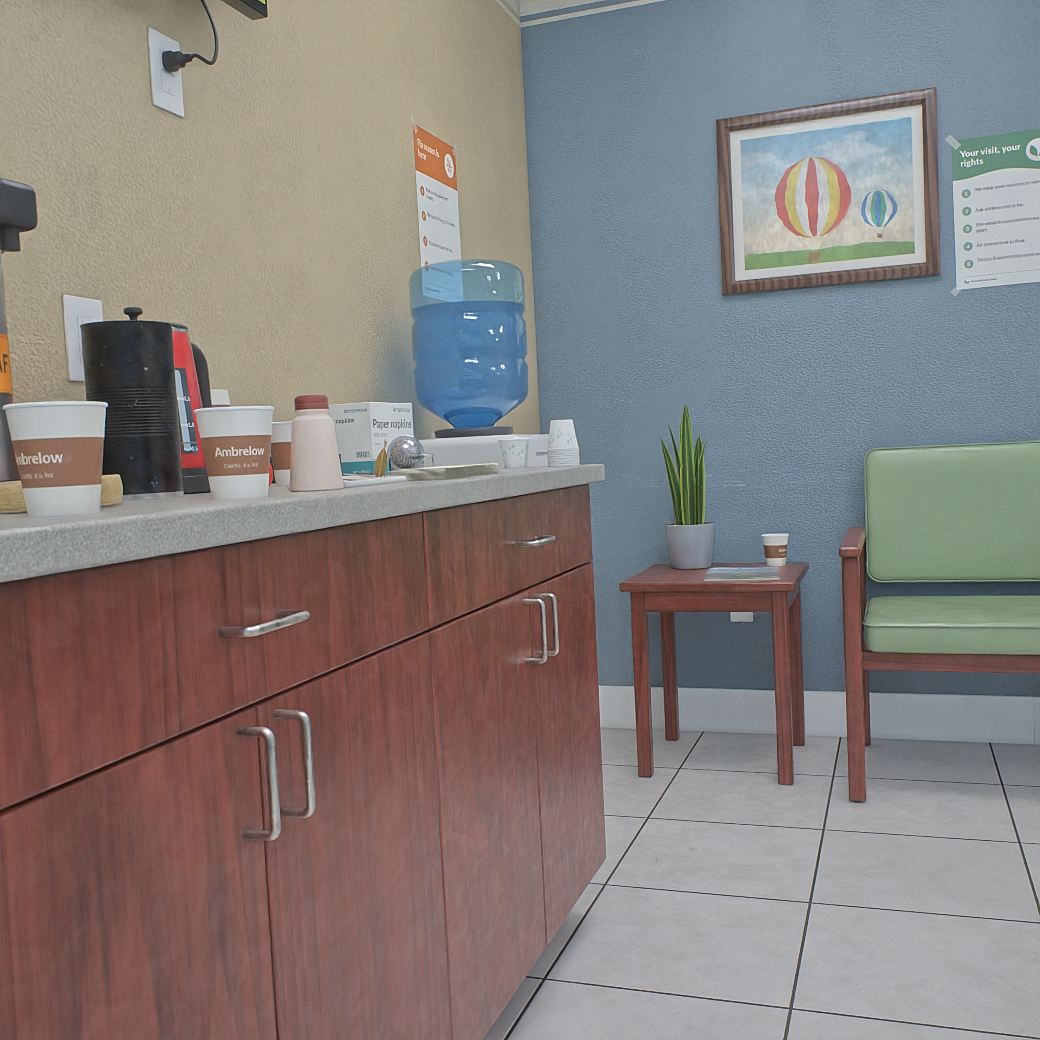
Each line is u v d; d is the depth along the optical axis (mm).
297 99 2213
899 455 3199
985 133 3147
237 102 2008
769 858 2443
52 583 776
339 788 1162
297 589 1091
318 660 1127
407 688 1327
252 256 2042
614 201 3520
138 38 1747
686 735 3502
